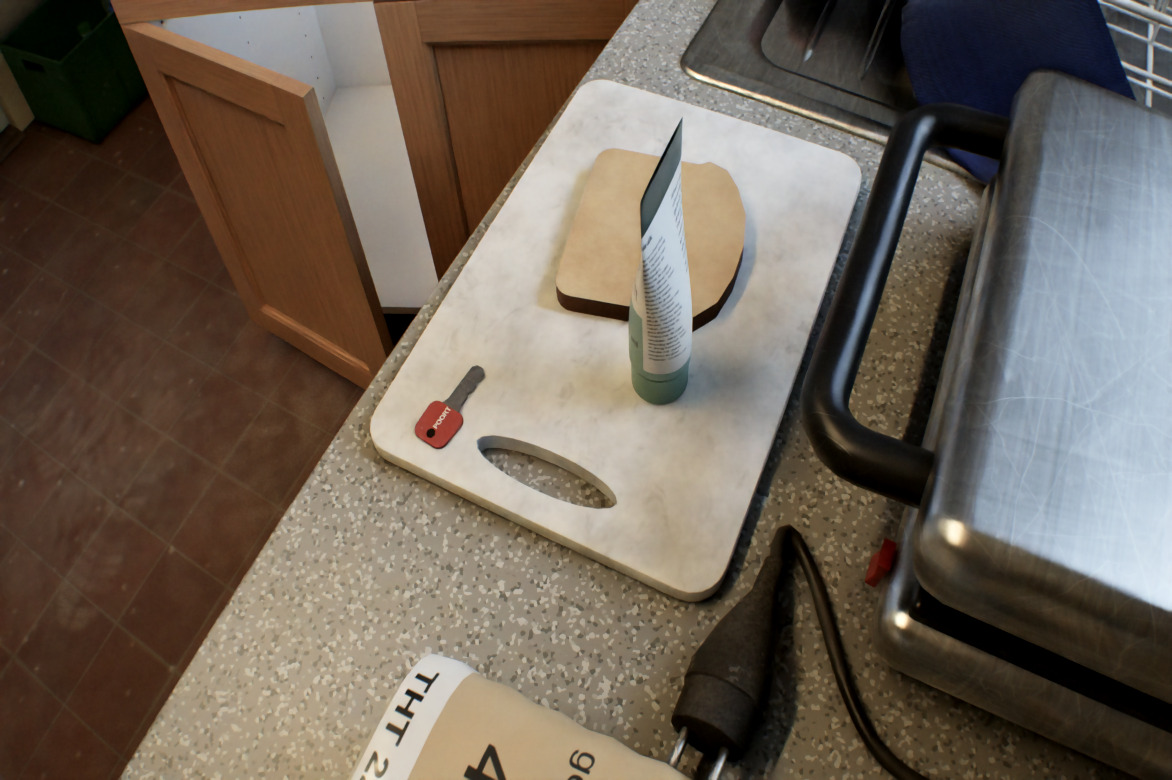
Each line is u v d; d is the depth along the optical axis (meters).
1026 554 0.307
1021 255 0.380
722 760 0.372
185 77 1.159
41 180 2.060
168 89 1.217
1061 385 0.342
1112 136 0.418
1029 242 0.383
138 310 1.796
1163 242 0.379
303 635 0.435
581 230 0.534
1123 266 0.373
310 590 0.448
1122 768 0.350
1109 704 0.342
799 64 0.650
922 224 0.554
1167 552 0.300
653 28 0.675
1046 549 0.306
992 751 0.383
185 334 1.752
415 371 0.502
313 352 1.571
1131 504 0.312
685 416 0.476
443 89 1.236
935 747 0.387
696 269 0.513
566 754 0.302
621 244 0.526
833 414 0.369
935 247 0.543
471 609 0.438
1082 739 0.350
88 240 1.925
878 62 0.649
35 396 1.695
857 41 0.663
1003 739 0.386
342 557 0.456
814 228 0.541
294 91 1.038
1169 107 0.616
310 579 0.451
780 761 0.390
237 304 1.784
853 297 0.402
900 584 0.384
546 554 0.451
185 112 1.253
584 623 0.431
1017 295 0.368
